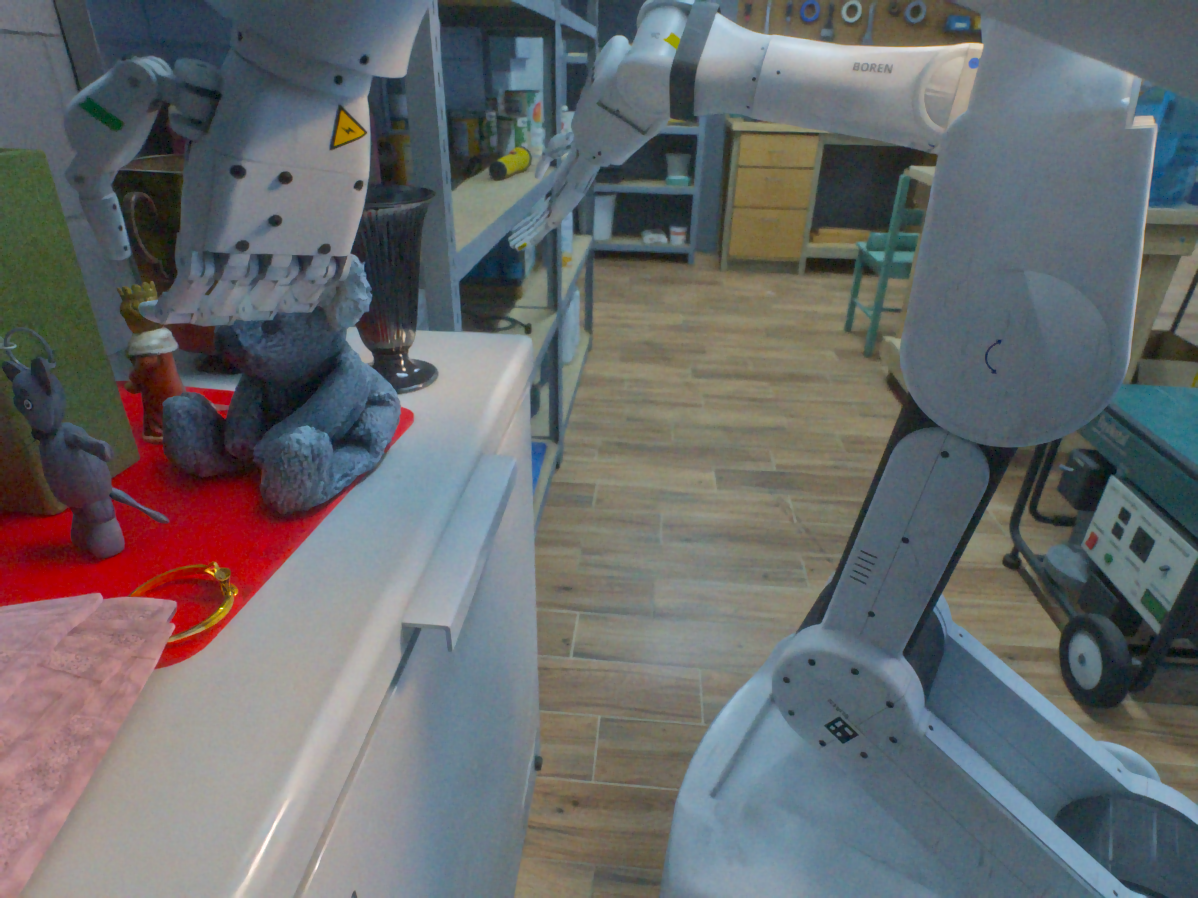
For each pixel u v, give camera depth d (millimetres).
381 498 580
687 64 716
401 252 708
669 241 4924
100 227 308
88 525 499
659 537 2001
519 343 915
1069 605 1644
